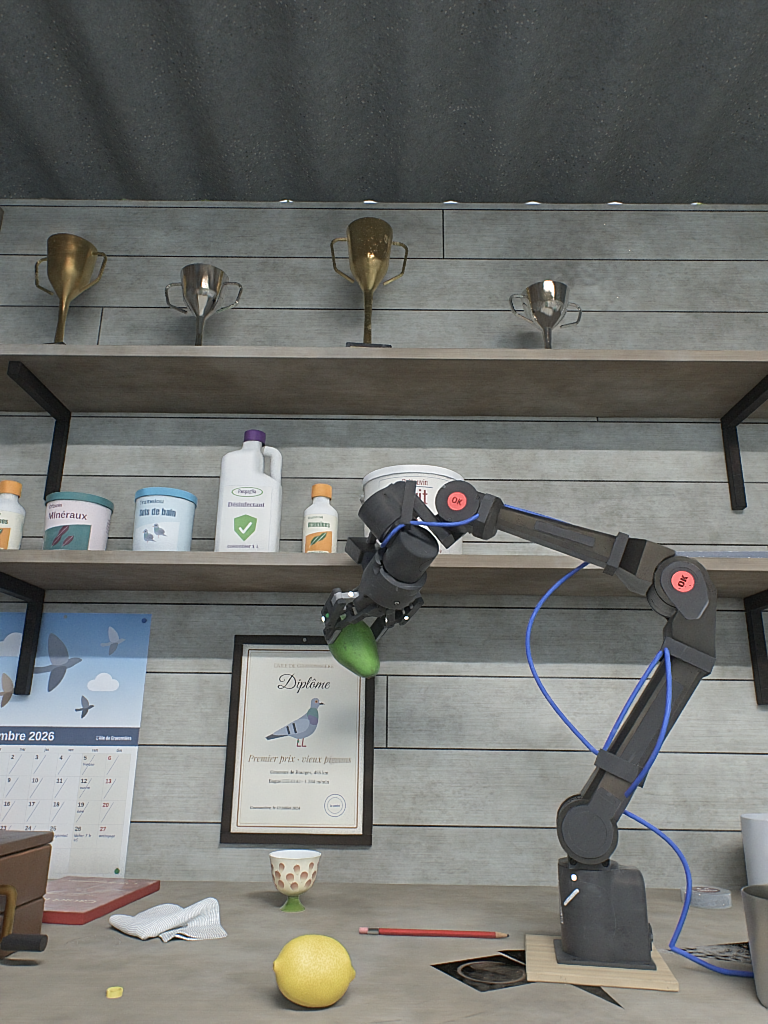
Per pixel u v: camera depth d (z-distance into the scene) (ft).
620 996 2.200
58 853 3.832
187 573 3.734
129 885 3.428
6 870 2.494
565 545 2.853
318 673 4.065
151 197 5.034
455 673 4.087
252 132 4.603
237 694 4.019
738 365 3.863
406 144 4.589
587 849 2.473
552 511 4.352
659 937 2.847
